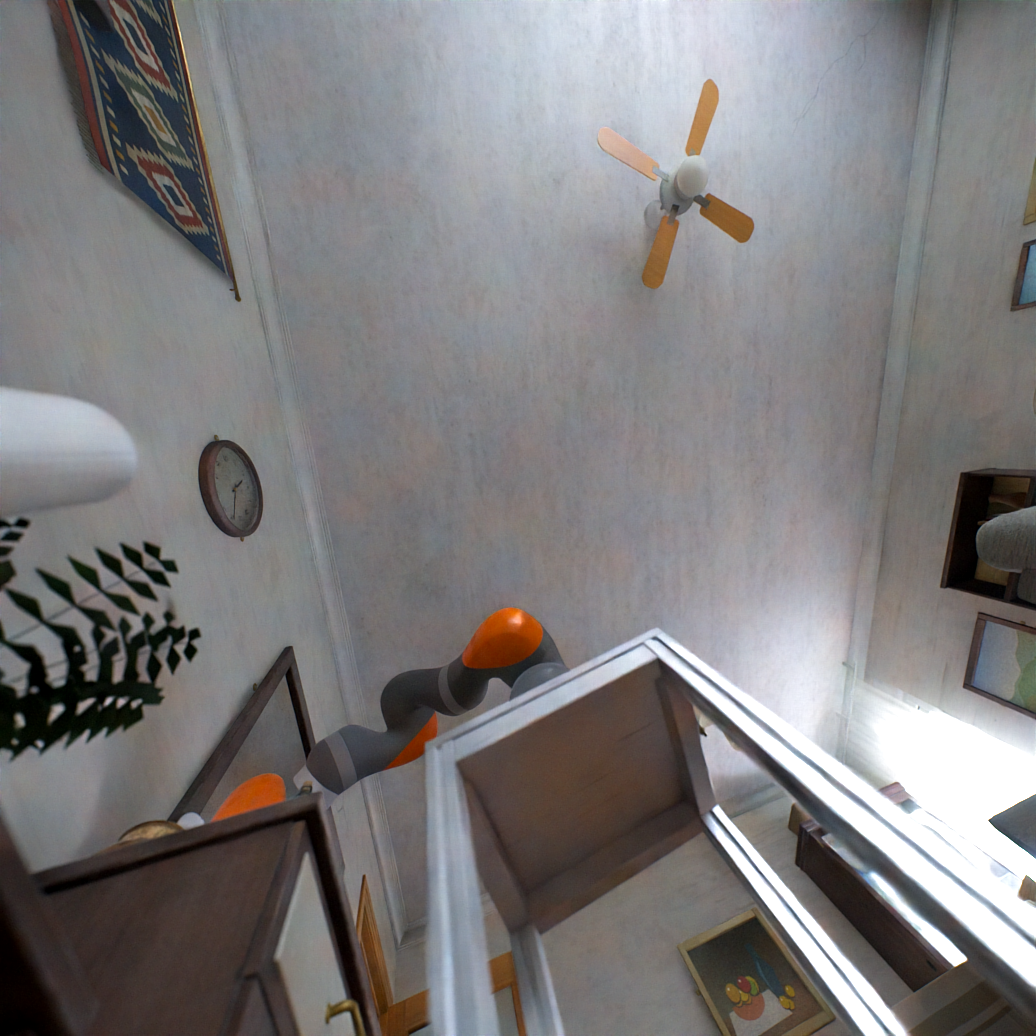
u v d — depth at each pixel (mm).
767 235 2418
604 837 603
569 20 1893
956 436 2631
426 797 421
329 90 1694
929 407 2749
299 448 1897
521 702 513
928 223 2626
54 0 774
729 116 2204
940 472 2738
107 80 893
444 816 400
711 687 443
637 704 568
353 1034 542
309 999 428
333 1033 478
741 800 3399
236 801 760
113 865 444
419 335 1985
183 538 976
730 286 2417
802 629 3222
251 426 1465
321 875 518
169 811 810
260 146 1667
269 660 1352
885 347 2866
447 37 1773
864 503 3130
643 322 2306
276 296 1770
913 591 2988
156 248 1028
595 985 2375
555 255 2092
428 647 2335
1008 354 2354
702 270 2344
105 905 412
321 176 1746
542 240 2058
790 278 2525
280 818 487
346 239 1818
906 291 2761
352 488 2040
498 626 856
